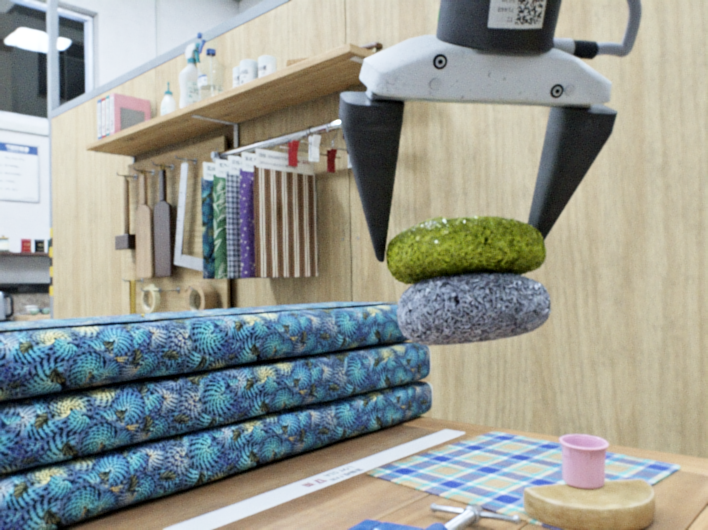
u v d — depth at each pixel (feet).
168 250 7.419
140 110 7.992
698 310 3.765
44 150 16.036
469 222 1.127
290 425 2.943
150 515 2.284
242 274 5.585
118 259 8.861
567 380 4.325
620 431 4.078
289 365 2.981
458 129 4.947
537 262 1.173
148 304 7.837
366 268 5.613
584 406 4.242
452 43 1.049
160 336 2.449
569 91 1.089
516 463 2.791
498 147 4.701
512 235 1.119
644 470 2.647
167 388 2.478
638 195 4.006
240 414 2.733
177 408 2.497
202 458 2.562
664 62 3.902
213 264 6.085
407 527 1.968
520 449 3.017
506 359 4.648
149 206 8.038
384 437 3.343
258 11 6.693
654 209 3.939
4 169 15.309
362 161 1.117
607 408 4.136
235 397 2.706
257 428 2.796
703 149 3.750
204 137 7.390
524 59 1.050
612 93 4.121
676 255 3.850
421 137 5.197
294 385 2.965
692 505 2.254
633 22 1.127
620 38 4.087
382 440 3.281
